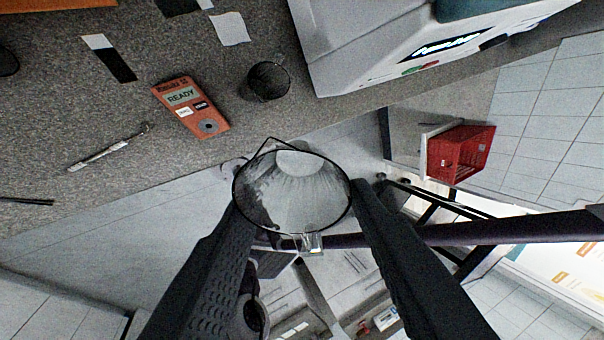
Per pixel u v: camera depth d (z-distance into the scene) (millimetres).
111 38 239
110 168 301
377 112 1612
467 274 1155
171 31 257
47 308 1070
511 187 1062
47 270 1142
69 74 238
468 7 130
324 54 282
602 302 1991
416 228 190
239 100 331
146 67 264
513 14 201
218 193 1362
